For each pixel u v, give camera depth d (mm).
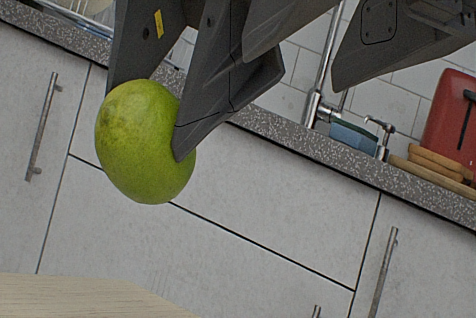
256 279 2179
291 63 2807
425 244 2090
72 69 2323
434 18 604
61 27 2298
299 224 2162
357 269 2123
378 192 2122
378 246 2115
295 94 2799
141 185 717
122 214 2269
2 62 2371
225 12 694
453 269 2072
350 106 2756
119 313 849
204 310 2206
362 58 656
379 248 2114
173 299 2226
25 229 2330
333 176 2149
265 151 2191
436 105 2364
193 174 2231
